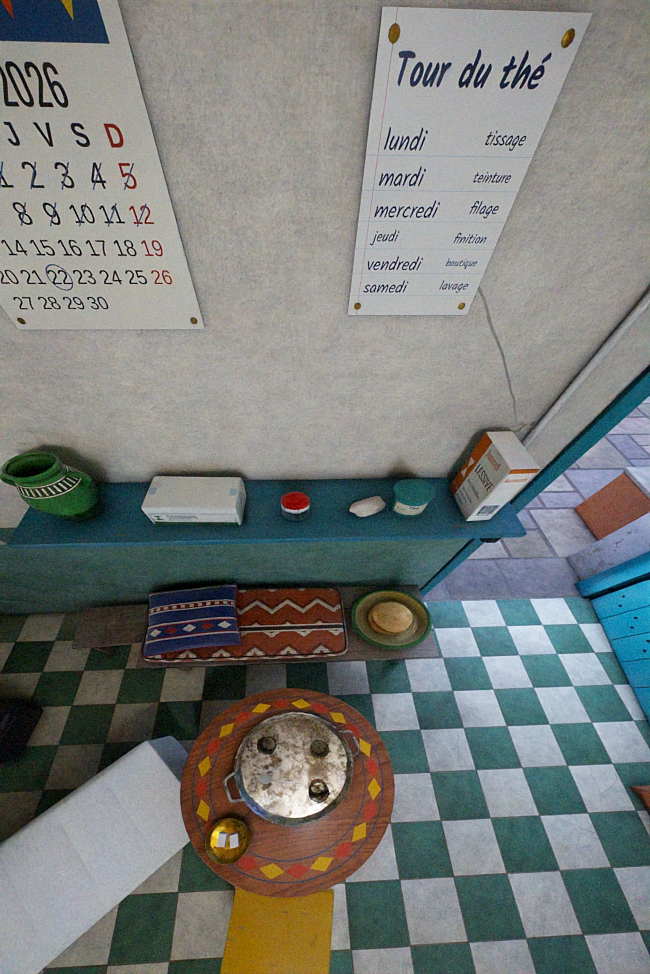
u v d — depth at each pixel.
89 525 0.728
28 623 1.811
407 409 0.641
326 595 1.444
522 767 1.446
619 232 0.405
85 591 1.544
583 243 0.414
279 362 0.543
